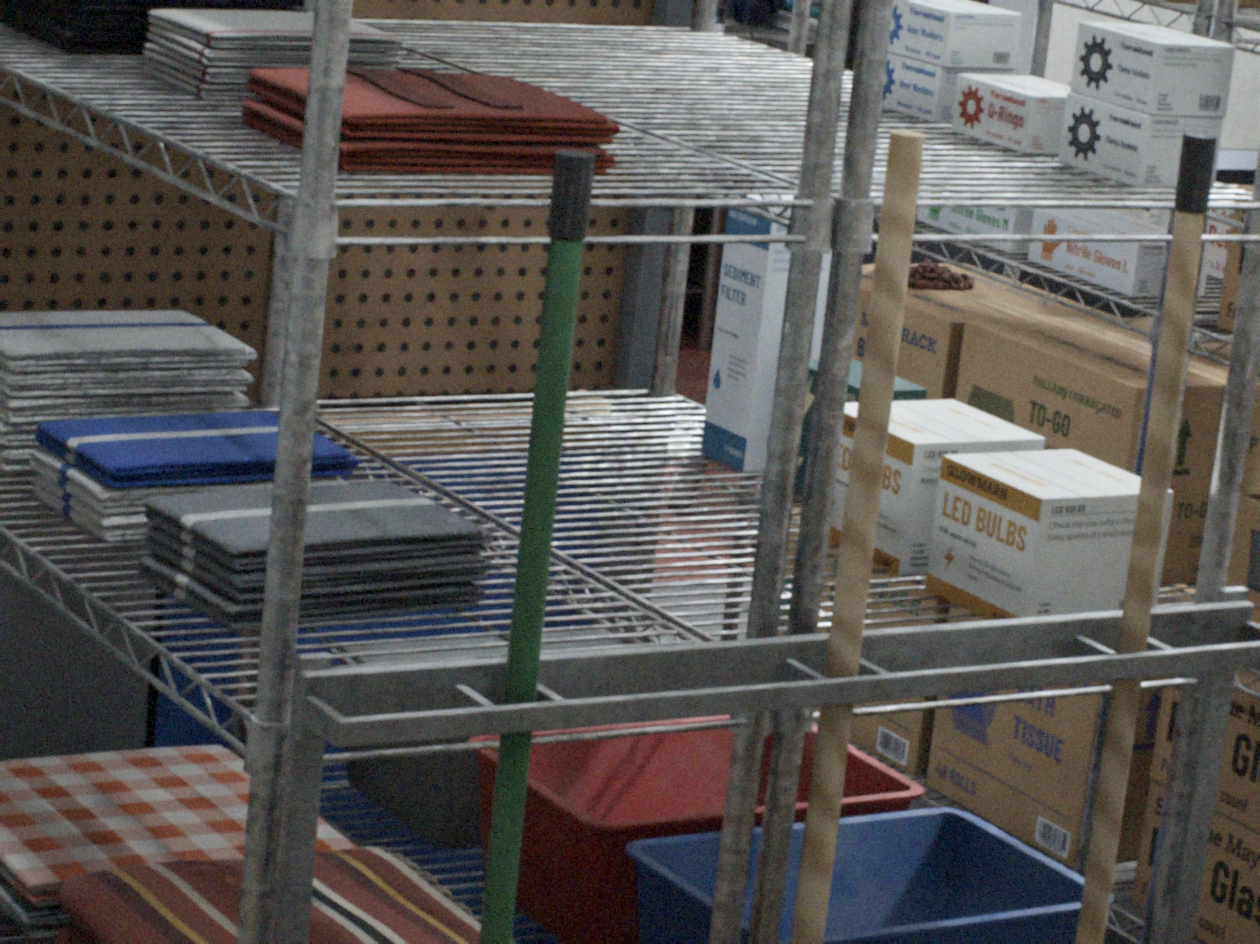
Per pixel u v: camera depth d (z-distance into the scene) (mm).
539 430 2482
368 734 2455
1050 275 4599
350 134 2556
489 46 3551
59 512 3018
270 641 2515
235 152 2610
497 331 3642
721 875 2779
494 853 2558
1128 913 4507
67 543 3479
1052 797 4681
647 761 3396
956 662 2777
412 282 3577
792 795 2782
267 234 3481
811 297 2667
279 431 2484
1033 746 4713
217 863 3049
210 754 3431
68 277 3385
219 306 3475
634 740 3384
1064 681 2765
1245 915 4359
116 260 3406
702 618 6264
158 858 3143
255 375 3515
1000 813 4780
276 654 2516
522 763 2541
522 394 3623
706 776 3433
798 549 2738
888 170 2581
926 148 2976
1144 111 2868
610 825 3104
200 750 3441
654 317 3698
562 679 2592
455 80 2719
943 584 3030
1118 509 2956
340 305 3542
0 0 3156
